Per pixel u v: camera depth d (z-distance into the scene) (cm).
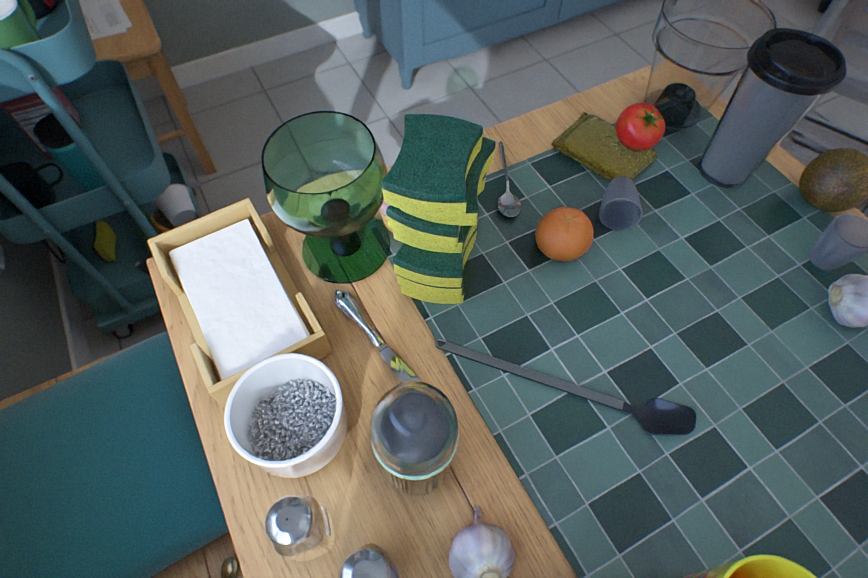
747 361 54.3
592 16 213.2
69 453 69.3
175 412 72.8
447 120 45.2
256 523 46.5
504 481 48.4
